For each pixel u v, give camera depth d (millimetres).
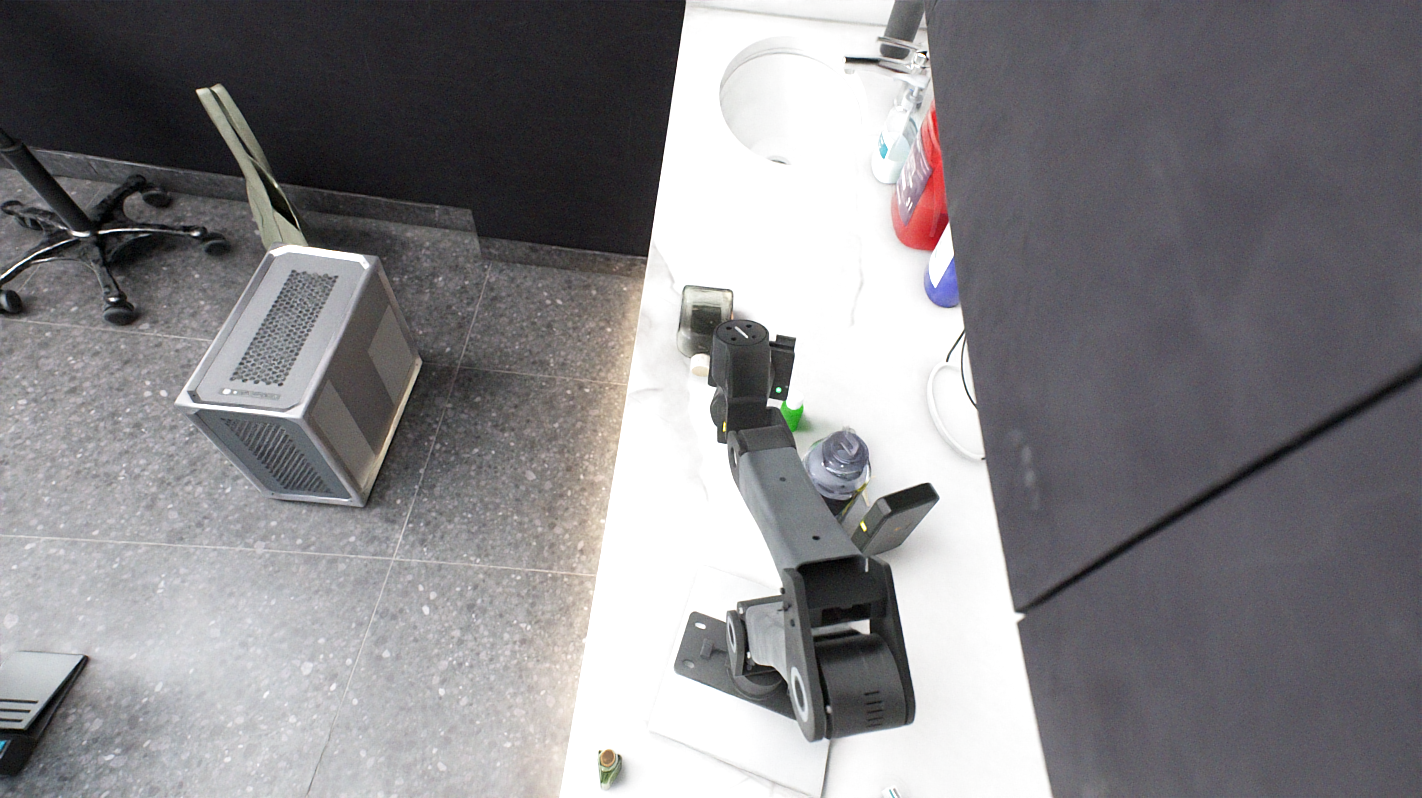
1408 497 207
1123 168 346
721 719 904
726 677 919
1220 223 282
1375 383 219
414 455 2122
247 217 2556
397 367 2113
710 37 1702
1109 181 355
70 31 2152
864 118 1603
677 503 1068
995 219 474
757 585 994
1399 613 207
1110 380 333
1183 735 275
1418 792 201
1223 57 295
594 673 937
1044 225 410
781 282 1318
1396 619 208
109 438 2096
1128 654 306
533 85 1980
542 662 1845
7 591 1876
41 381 2176
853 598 579
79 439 2090
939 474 1127
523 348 2351
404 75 2134
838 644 589
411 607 1896
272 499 2028
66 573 1903
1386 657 209
